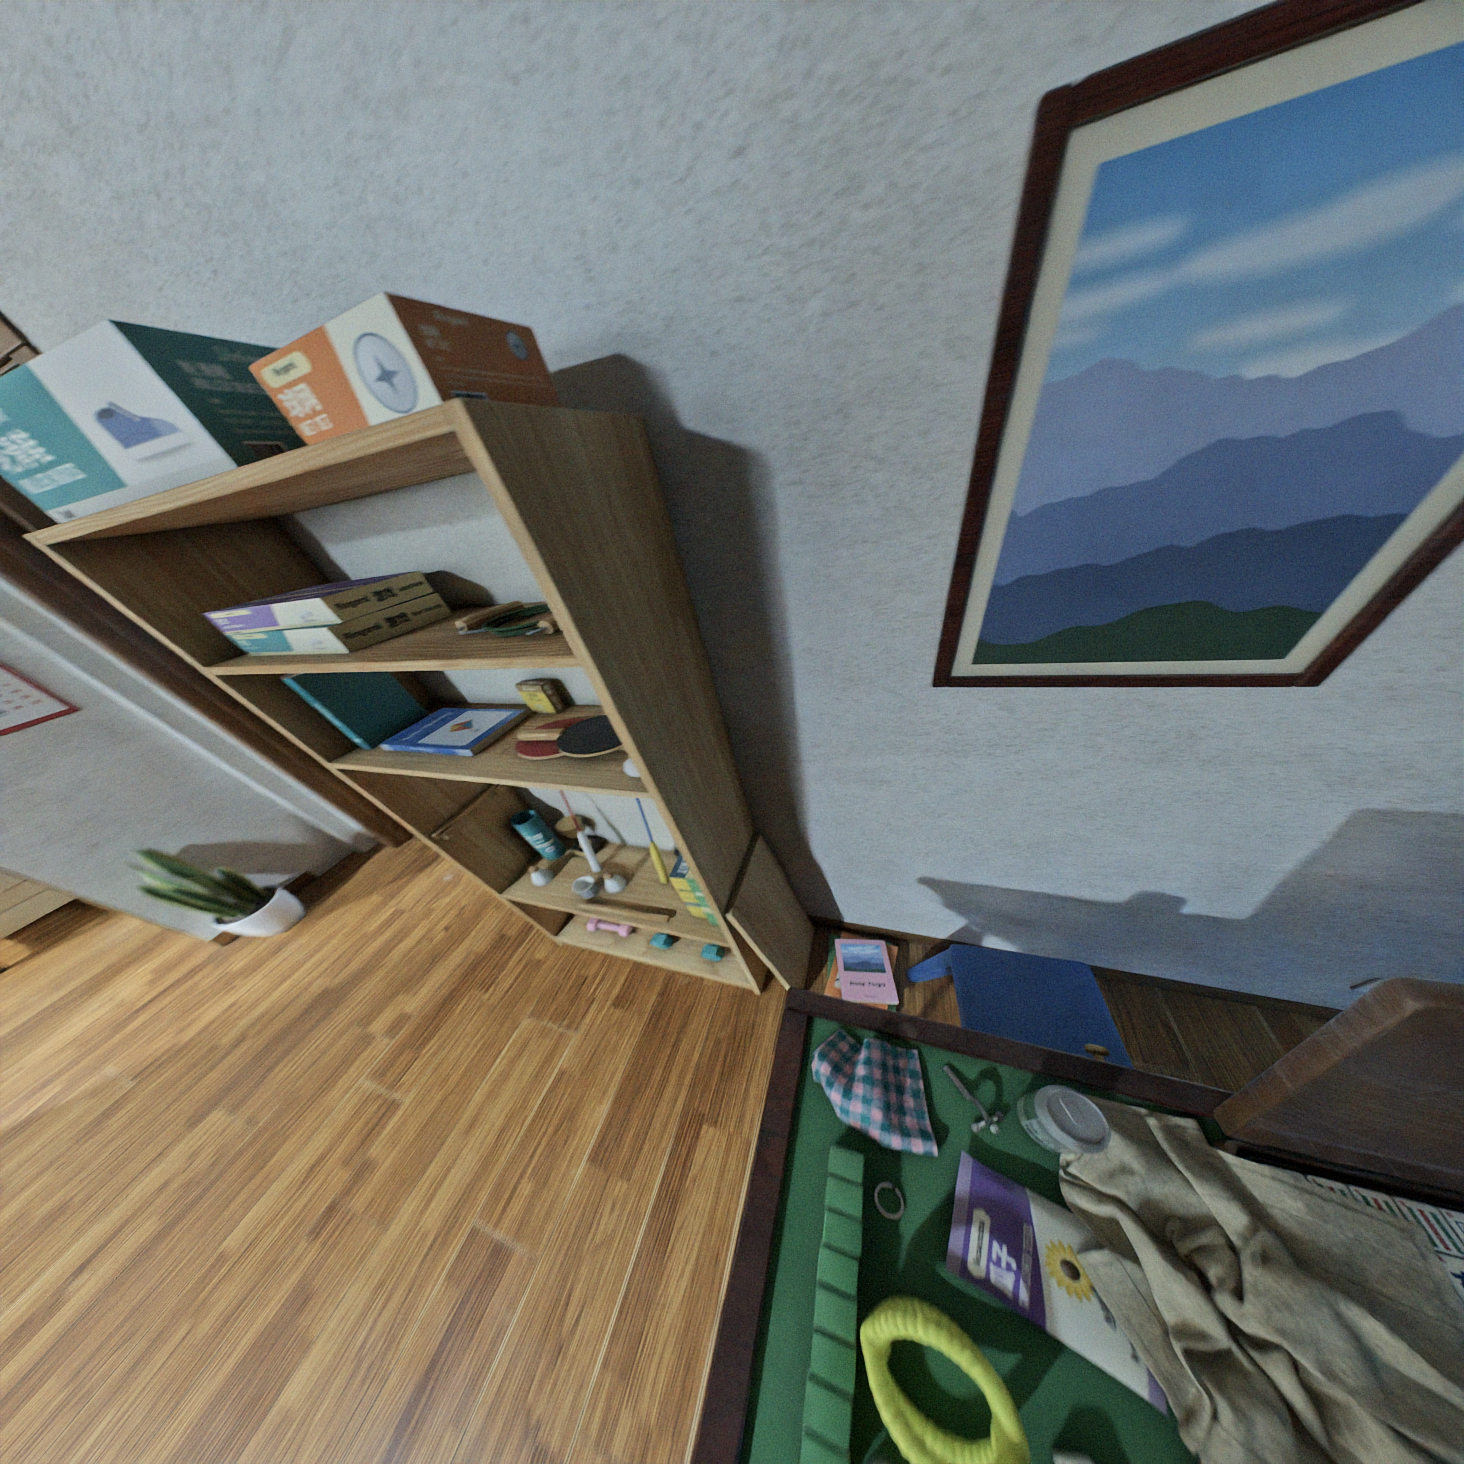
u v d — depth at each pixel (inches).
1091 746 27.36
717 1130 43.12
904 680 27.45
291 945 71.85
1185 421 15.77
